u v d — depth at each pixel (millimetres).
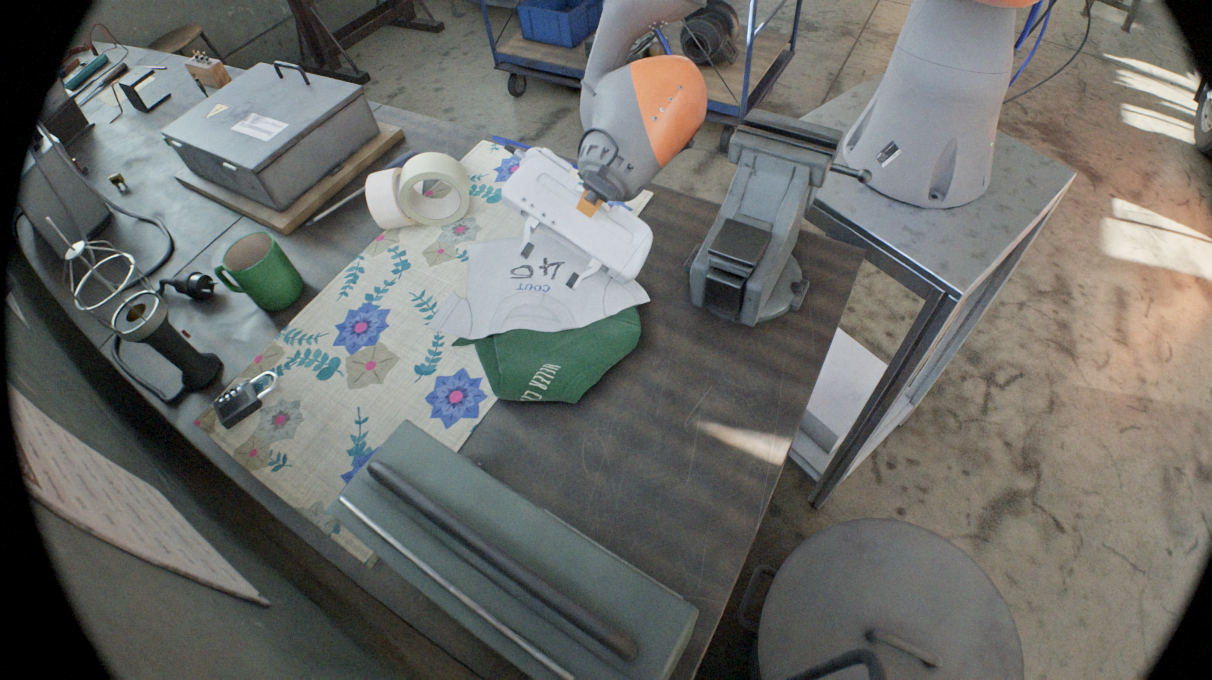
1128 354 1624
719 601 519
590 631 334
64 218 879
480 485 438
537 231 843
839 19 3071
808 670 337
